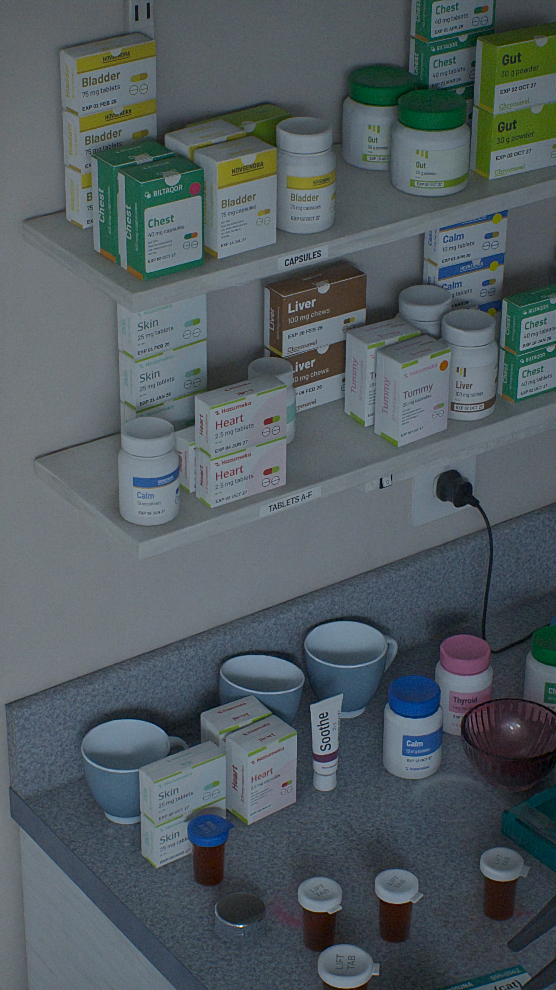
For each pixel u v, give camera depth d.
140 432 1.998
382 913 2.134
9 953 2.403
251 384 2.038
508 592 2.598
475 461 2.499
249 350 2.247
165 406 2.125
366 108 2.100
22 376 2.099
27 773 2.280
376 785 2.307
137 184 1.861
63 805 2.273
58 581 2.228
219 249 1.938
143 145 1.931
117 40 1.960
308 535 2.403
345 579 2.464
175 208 1.888
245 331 2.234
